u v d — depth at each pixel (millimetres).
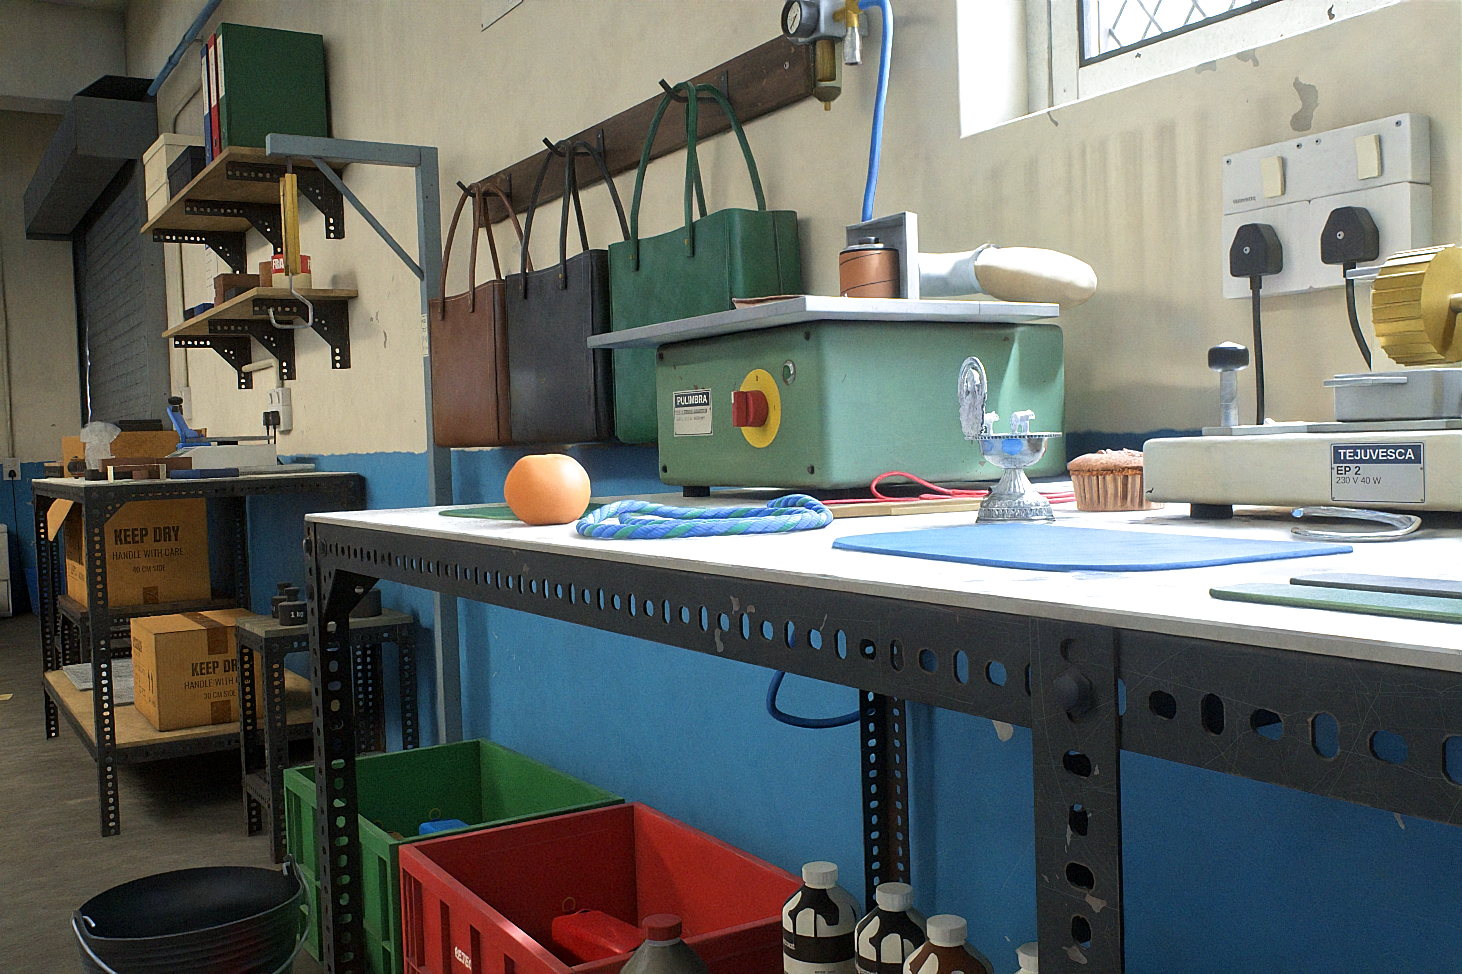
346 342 3679
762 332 1230
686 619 2173
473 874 2067
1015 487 839
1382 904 1167
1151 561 561
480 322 2491
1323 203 1148
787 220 1812
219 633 3478
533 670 2710
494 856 2084
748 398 1222
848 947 1460
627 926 2020
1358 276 935
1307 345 1201
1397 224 1093
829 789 1859
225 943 1976
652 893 2162
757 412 1218
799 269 1824
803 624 597
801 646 599
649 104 2150
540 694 2686
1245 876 1286
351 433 3691
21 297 8165
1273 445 769
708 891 2002
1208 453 806
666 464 1390
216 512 5282
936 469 1219
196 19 4824
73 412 8323
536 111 2563
